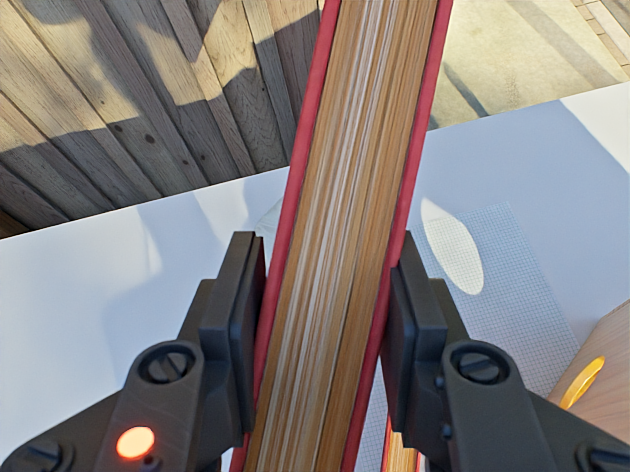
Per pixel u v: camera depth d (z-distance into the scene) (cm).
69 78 92.8
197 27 89.2
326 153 10.2
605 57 186.3
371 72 10.3
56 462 6.3
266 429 9.8
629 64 184.2
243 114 112.8
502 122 71.7
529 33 197.8
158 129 109.6
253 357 9.5
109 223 72.7
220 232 69.2
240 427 9.1
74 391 60.8
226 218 70.2
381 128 10.2
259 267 10.5
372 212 10.1
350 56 10.3
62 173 116.0
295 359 9.9
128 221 72.4
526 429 6.2
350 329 9.9
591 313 56.7
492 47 196.8
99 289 67.4
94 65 92.5
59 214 130.4
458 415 6.4
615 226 61.5
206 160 125.0
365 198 10.1
